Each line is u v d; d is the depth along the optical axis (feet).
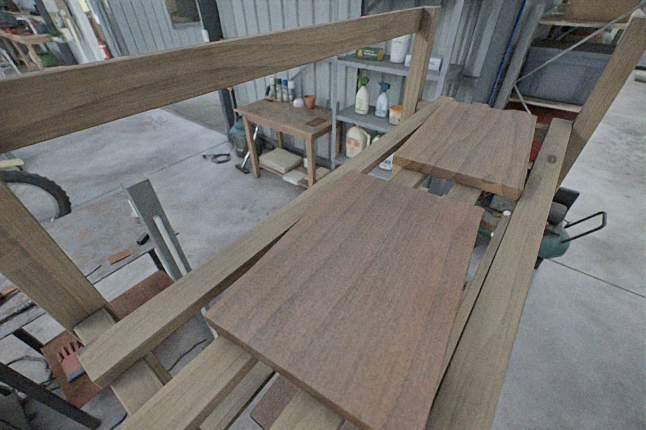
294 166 10.492
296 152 11.547
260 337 0.806
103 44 16.836
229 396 1.621
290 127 8.168
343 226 1.161
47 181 7.670
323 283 0.946
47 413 5.073
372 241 1.094
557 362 5.686
